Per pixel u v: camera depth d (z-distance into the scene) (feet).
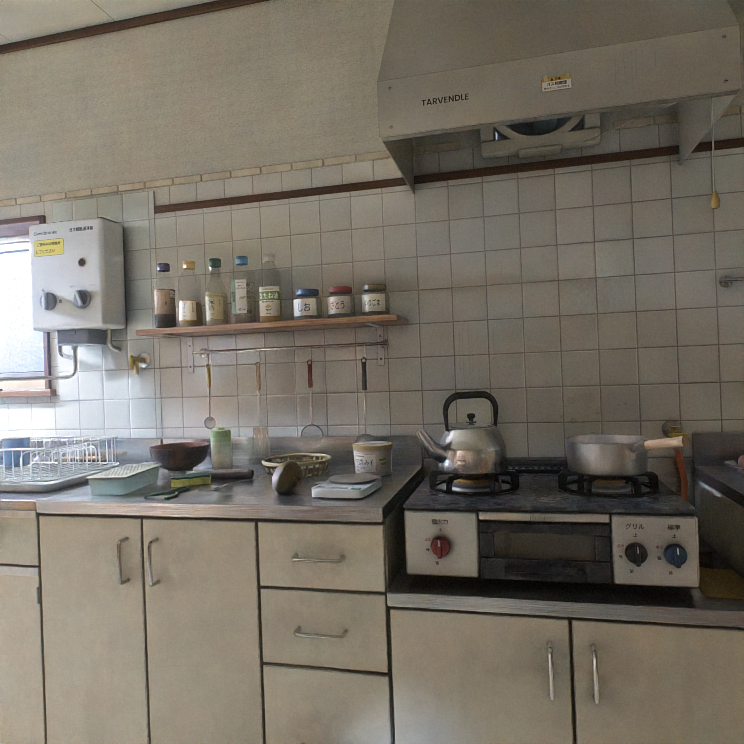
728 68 4.066
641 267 5.668
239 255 6.674
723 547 4.808
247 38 6.660
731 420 5.489
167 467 6.119
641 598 4.021
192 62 6.827
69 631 5.023
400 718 4.338
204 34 6.789
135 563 4.865
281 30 6.562
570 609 4.009
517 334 5.948
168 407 6.900
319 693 4.487
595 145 5.781
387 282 6.266
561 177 5.839
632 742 3.958
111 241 6.744
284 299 6.547
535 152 5.767
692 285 5.562
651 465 5.623
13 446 6.296
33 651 5.118
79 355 7.181
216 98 6.756
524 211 5.925
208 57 6.778
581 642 4.033
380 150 6.298
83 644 4.990
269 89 6.600
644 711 3.939
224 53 6.729
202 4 6.747
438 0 5.333
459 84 4.507
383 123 4.650
